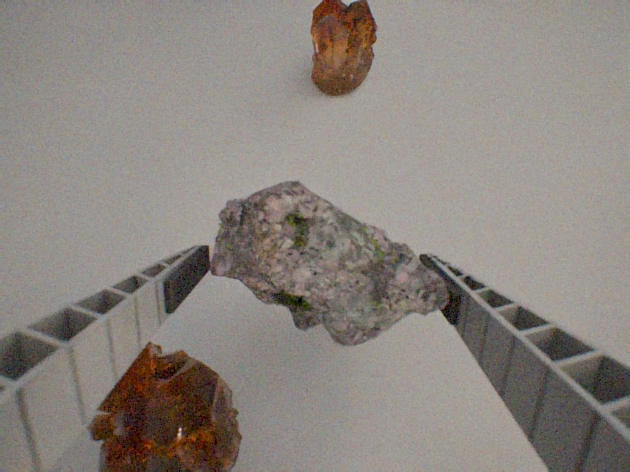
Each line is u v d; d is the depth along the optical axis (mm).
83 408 56
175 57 286
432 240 202
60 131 238
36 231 196
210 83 270
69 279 182
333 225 92
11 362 56
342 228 92
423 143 243
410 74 284
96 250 191
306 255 94
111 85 265
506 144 245
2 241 192
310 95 266
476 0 357
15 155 225
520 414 59
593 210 217
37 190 211
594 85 287
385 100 266
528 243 203
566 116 264
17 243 192
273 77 276
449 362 166
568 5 361
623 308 183
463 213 212
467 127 253
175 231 199
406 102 265
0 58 281
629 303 185
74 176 218
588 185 228
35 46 291
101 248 192
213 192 214
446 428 151
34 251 189
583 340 61
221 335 169
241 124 247
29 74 270
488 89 278
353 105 261
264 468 141
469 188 223
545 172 233
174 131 241
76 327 67
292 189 99
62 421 51
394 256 88
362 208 212
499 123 257
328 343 169
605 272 194
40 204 206
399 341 171
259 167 226
